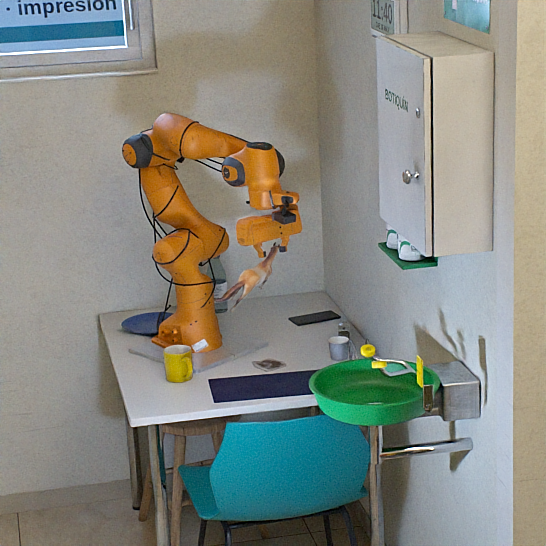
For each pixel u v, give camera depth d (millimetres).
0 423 4756
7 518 4825
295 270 4795
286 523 4699
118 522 4758
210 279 4237
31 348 4695
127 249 4654
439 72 2968
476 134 3027
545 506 3210
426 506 3893
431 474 3807
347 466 3732
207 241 4184
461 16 3155
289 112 4619
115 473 4897
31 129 4470
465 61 2972
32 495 4853
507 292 3065
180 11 4449
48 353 4712
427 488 3862
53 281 4639
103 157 4543
